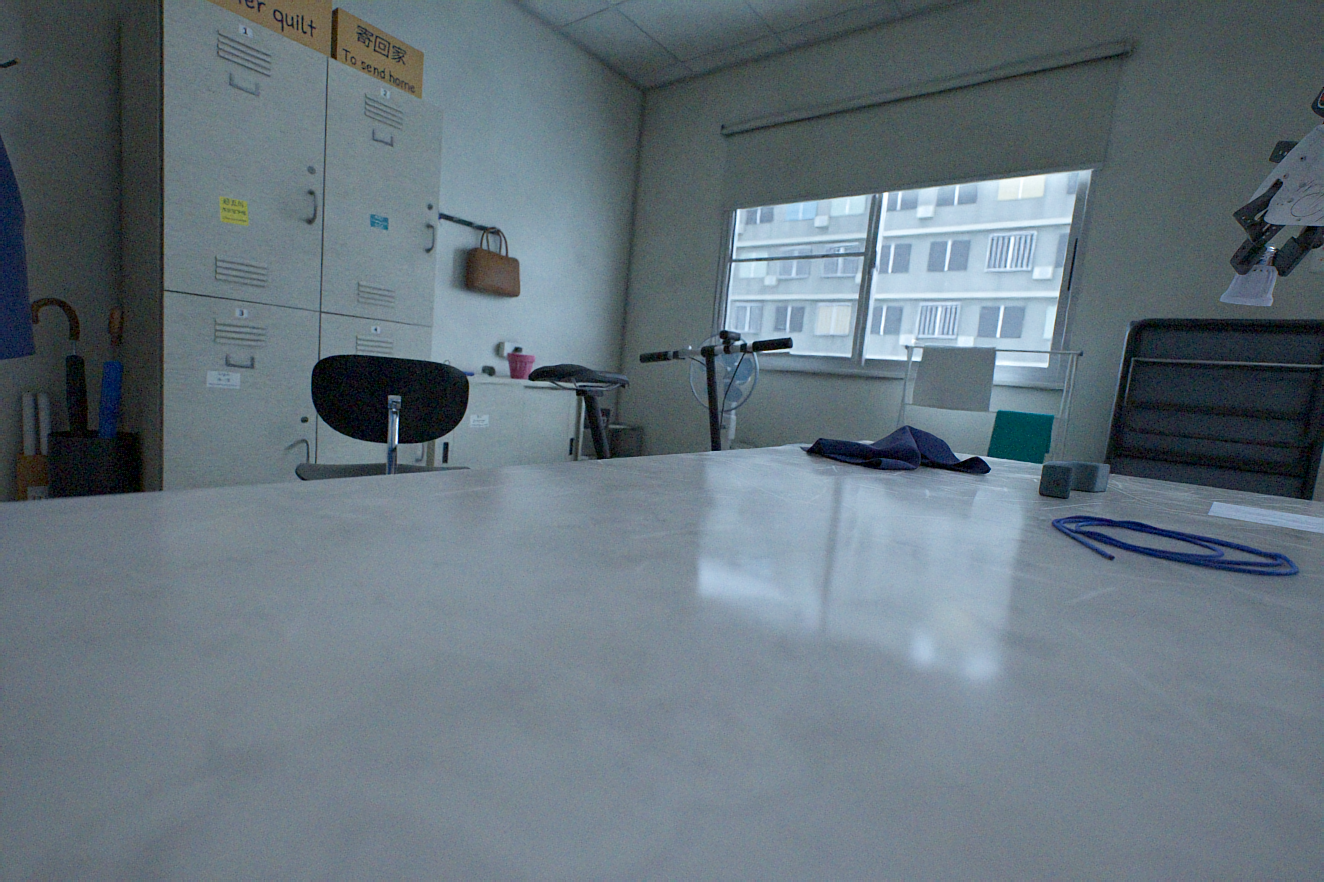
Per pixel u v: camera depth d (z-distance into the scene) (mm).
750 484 706
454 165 2945
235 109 1869
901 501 686
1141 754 208
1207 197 2277
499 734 185
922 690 239
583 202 3629
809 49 3214
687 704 212
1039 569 442
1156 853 161
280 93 1955
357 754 170
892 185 2958
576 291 3685
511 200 3229
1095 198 2483
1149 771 198
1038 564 457
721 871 141
